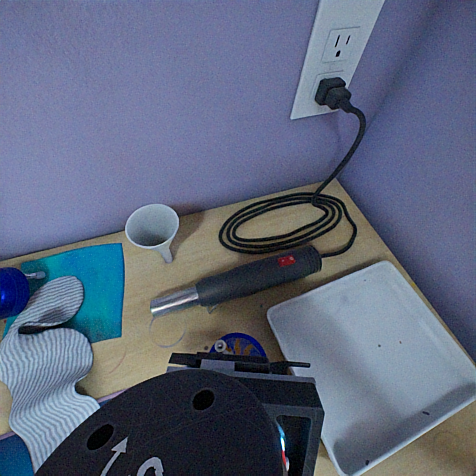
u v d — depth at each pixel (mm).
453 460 245
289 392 147
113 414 69
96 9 170
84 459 58
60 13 166
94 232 362
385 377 278
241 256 358
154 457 56
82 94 210
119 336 295
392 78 307
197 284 295
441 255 315
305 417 152
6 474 228
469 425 261
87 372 264
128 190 316
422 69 279
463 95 249
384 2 229
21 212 290
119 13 176
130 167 288
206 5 188
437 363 288
